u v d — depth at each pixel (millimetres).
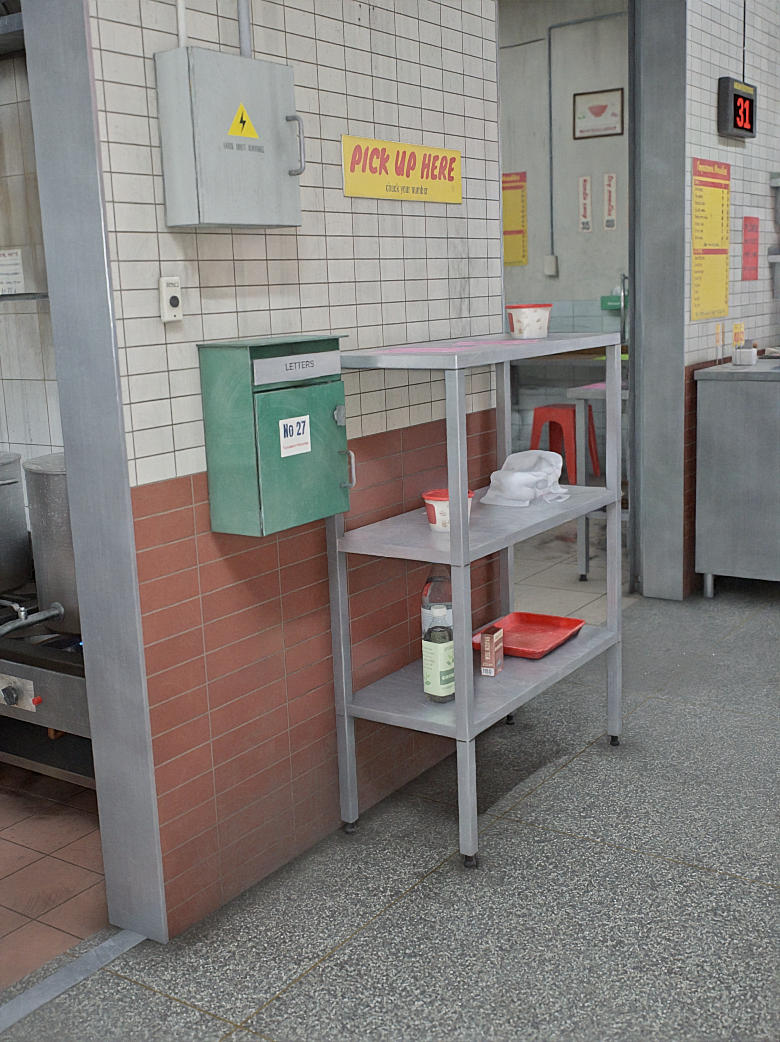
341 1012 2036
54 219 2068
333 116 2509
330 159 2512
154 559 2171
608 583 3059
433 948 2220
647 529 4532
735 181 4657
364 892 2435
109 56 1992
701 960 2146
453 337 2983
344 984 2117
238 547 2363
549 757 3084
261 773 2479
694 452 4507
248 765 2441
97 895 2467
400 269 2763
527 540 5660
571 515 2790
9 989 2143
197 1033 1994
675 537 4474
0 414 3675
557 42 7098
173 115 2069
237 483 2226
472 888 2434
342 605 2589
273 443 2215
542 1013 2010
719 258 4559
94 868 2584
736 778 2910
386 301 2726
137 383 2102
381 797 2869
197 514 2257
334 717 2682
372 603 2773
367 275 2656
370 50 2600
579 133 7119
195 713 2295
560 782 2928
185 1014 2048
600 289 7235
